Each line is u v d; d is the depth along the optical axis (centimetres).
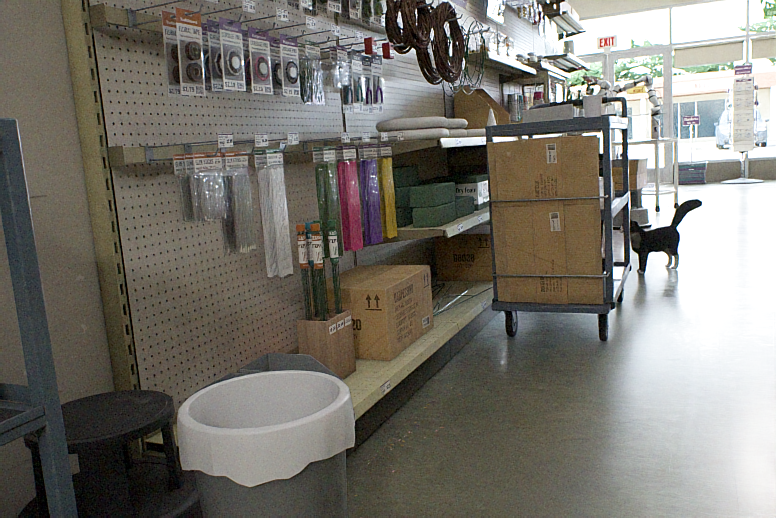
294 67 195.6
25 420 90.3
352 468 178.3
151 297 170.6
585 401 212.0
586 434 188.4
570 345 270.6
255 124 211.5
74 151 157.2
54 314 152.1
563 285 264.3
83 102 155.6
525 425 197.4
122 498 124.2
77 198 157.9
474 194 315.2
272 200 182.2
